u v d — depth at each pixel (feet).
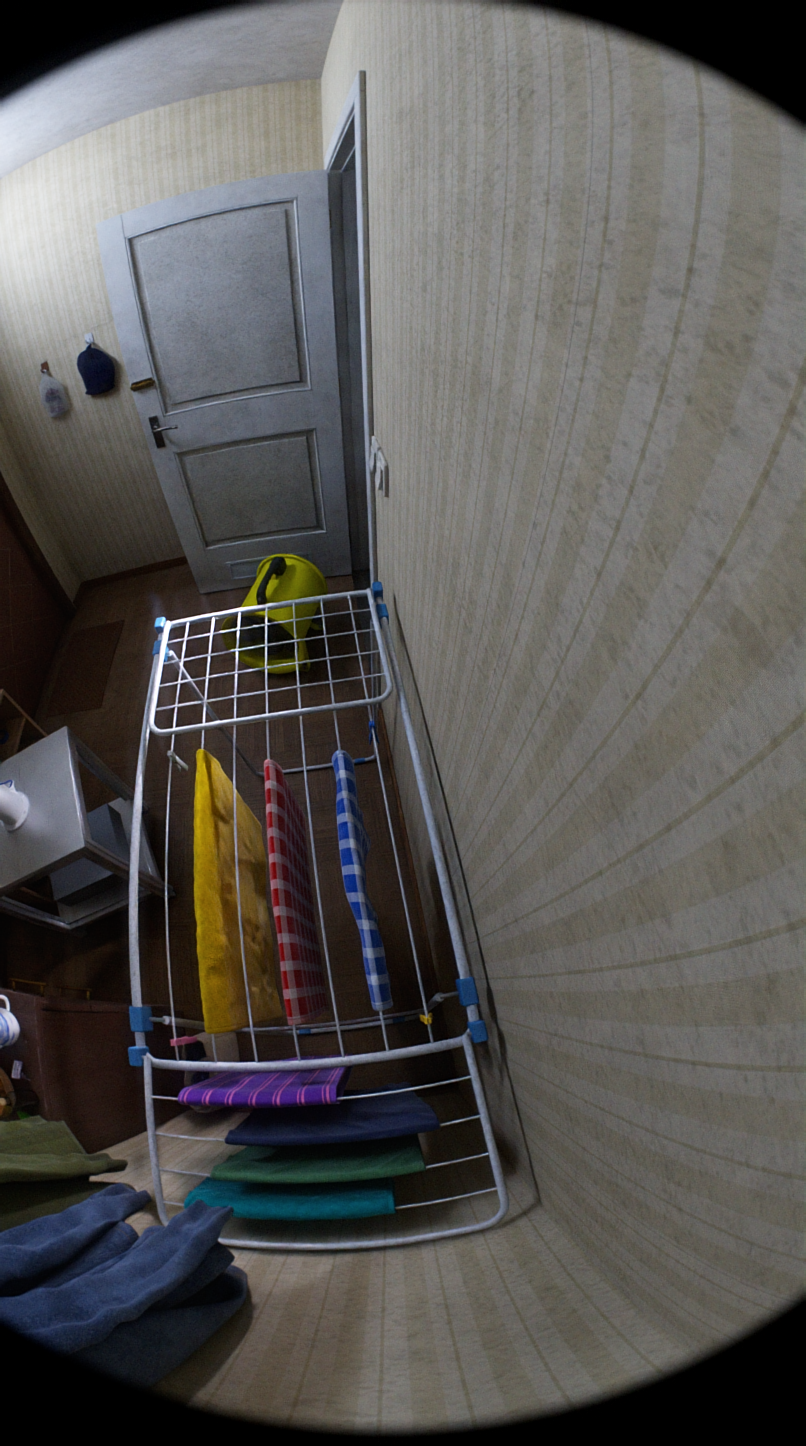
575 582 0.830
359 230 1.748
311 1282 0.670
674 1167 0.432
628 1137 0.628
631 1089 0.666
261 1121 1.525
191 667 6.804
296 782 5.706
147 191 2.419
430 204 0.847
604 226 0.348
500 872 1.626
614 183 0.260
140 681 6.671
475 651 1.589
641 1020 0.675
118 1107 2.216
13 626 5.745
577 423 0.669
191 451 5.480
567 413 0.689
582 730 0.902
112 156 1.574
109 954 4.340
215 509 6.378
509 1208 1.139
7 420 4.666
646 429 0.502
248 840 3.125
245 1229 1.075
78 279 3.259
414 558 2.397
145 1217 0.990
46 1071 1.679
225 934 2.166
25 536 5.838
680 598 0.538
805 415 0.240
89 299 3.631
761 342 0.244
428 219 0.916
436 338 1.248
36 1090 1.537
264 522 6.750
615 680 0.750
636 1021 0.693
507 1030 1.678
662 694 0.619
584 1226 0.693
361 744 6.011
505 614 1.243
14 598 5.762
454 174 0.620
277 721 6.223
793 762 0.368
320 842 5.262
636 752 0.710
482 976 2.097
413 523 2.263
